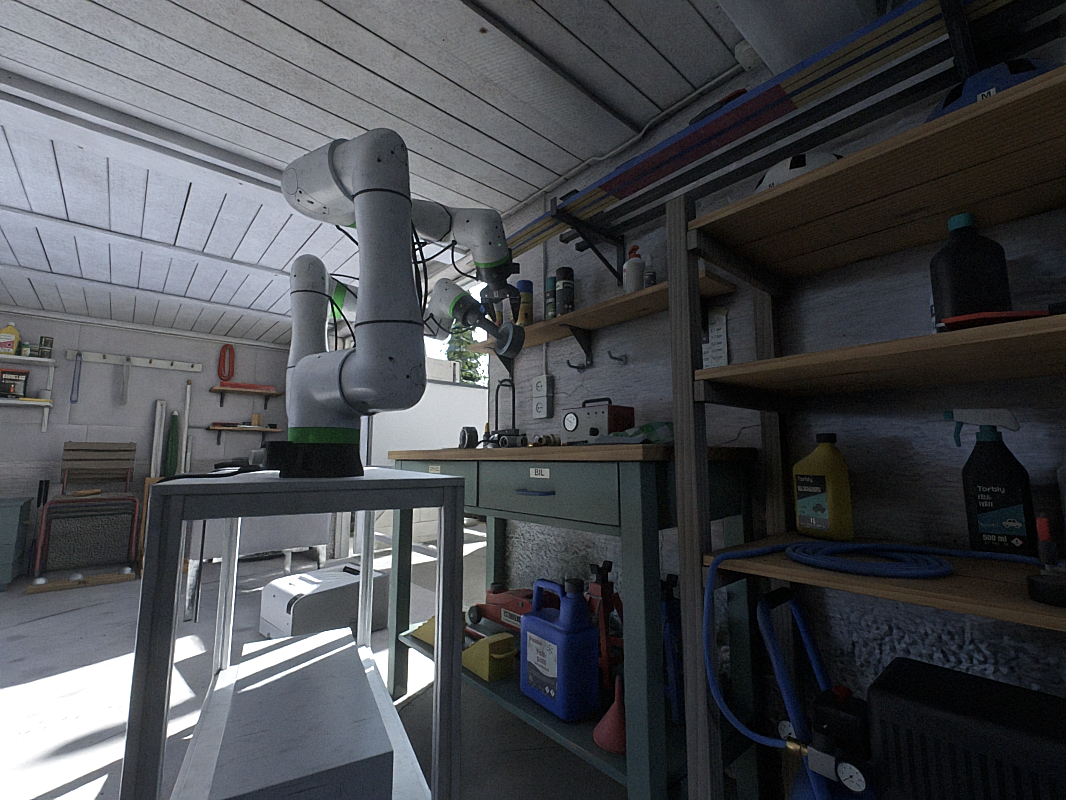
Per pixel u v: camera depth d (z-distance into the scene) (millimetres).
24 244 2431
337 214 961
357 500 799
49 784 1189
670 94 1428
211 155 1654
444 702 827
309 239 2369
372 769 892
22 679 1753
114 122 1488
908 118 1039
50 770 1242
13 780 1205
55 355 3548
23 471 3388
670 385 1437
